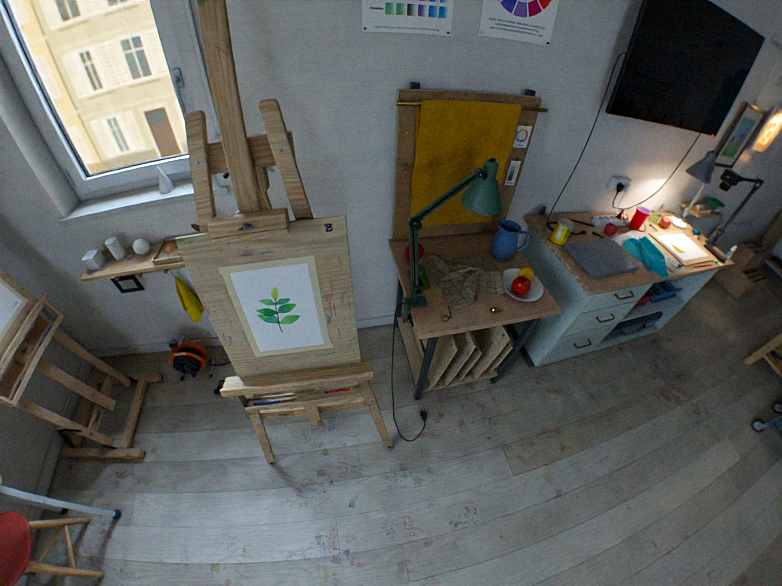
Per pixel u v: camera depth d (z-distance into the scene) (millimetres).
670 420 1378
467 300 1105
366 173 1156
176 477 1207
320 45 788
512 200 1379
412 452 1366
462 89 962
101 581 808
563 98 1022
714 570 787
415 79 916
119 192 1156
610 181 1368
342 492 1228
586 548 992
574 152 1221
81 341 1527
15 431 955
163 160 1049
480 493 1217
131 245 1150
